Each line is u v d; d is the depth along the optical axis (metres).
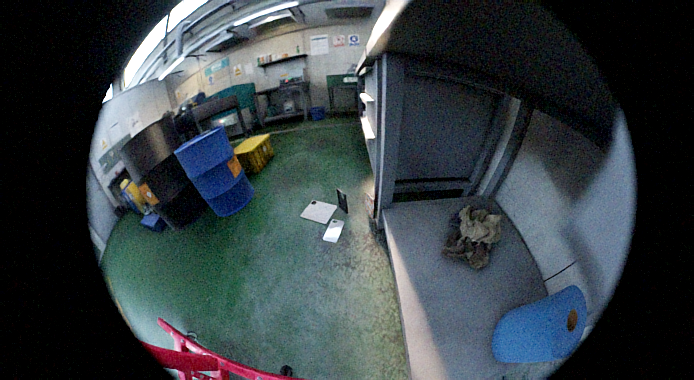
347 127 2.225
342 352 0.354
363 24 1.844
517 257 0.413
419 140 0.672
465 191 0.899
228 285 0.520
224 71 2.032
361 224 0.849
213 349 0.214
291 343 0.364
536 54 0.051
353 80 2.288
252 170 1.287
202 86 2.049
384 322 0.454
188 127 0.739
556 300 0.103
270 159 1.530
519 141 0.451
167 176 0.559
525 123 0.389
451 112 0.572
